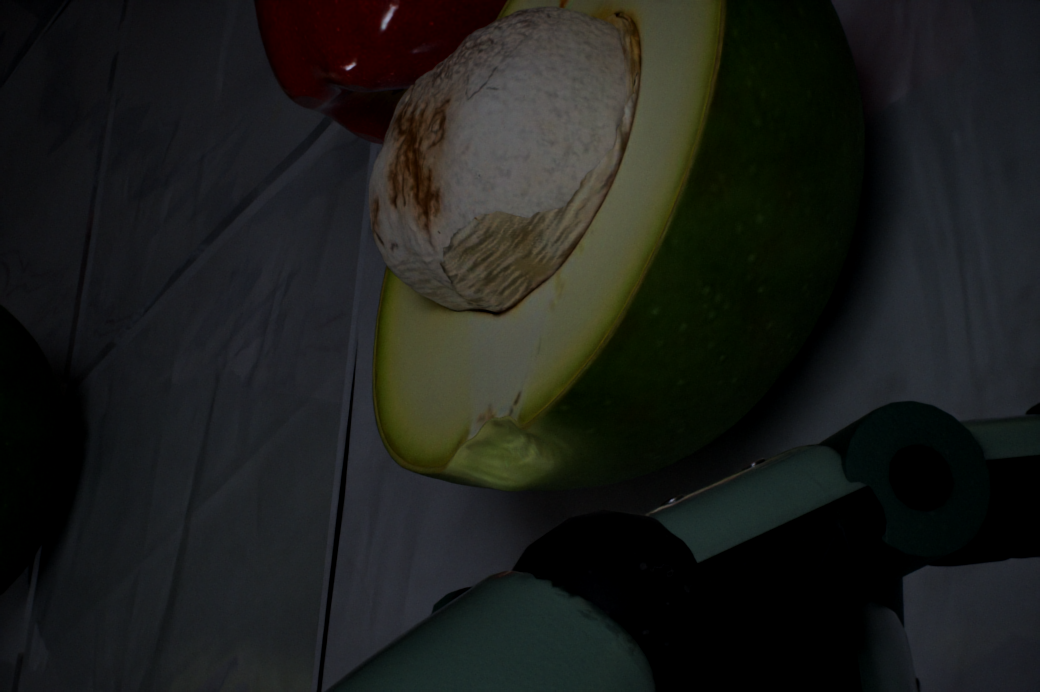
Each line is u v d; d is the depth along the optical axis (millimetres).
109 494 752
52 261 886
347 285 647
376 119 555
